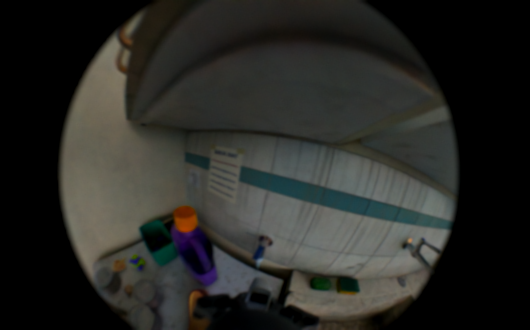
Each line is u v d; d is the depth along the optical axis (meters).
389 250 0.134
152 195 0.322
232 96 0.098
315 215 0.255
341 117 0.085
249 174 0.320
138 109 0.099
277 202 0.295
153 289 0.083
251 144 0.306
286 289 0.232
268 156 0.290
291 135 0.265
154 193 0.331
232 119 0.200
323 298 0.157
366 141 0.156
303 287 0.216
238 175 0.335
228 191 0.361
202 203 0.438
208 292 0.178
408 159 0.092
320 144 0.233
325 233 0.245
